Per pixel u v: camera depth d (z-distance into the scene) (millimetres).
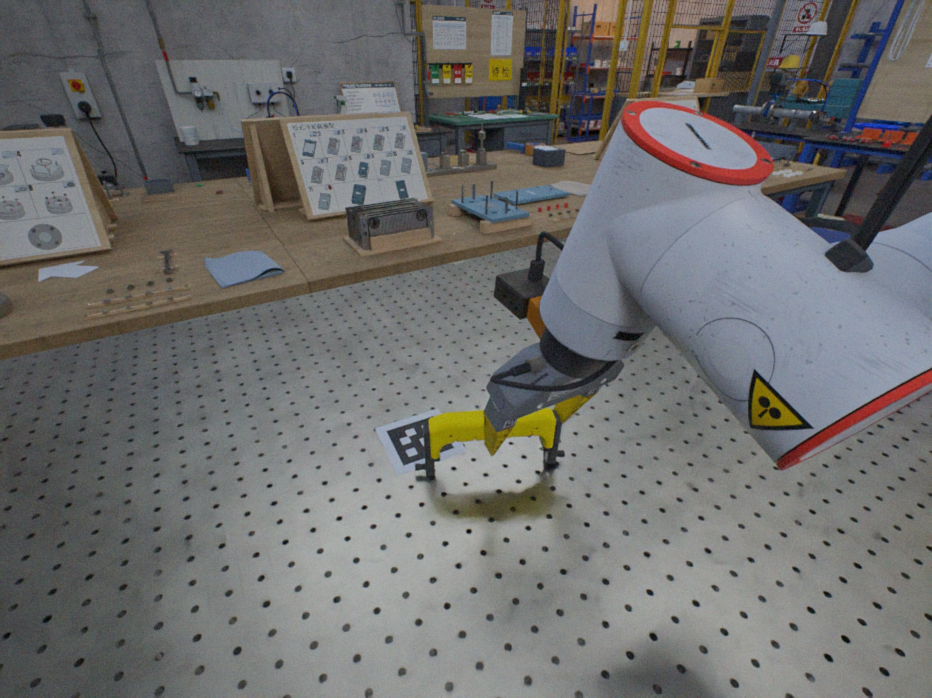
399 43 3512
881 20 5936
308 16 3147
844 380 165
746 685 321
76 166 1228
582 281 276
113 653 337
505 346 695
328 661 333
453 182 1981
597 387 423
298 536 419
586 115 7313
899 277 187
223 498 455
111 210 1479
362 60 3439
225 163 3304
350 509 444
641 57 4717
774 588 379
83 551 406
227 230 1426
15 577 386
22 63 2588
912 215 4327
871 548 411
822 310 175
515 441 523
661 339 714
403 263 1212
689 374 635
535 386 326
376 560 399
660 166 213
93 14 2598
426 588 378
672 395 595
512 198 1686
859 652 339
